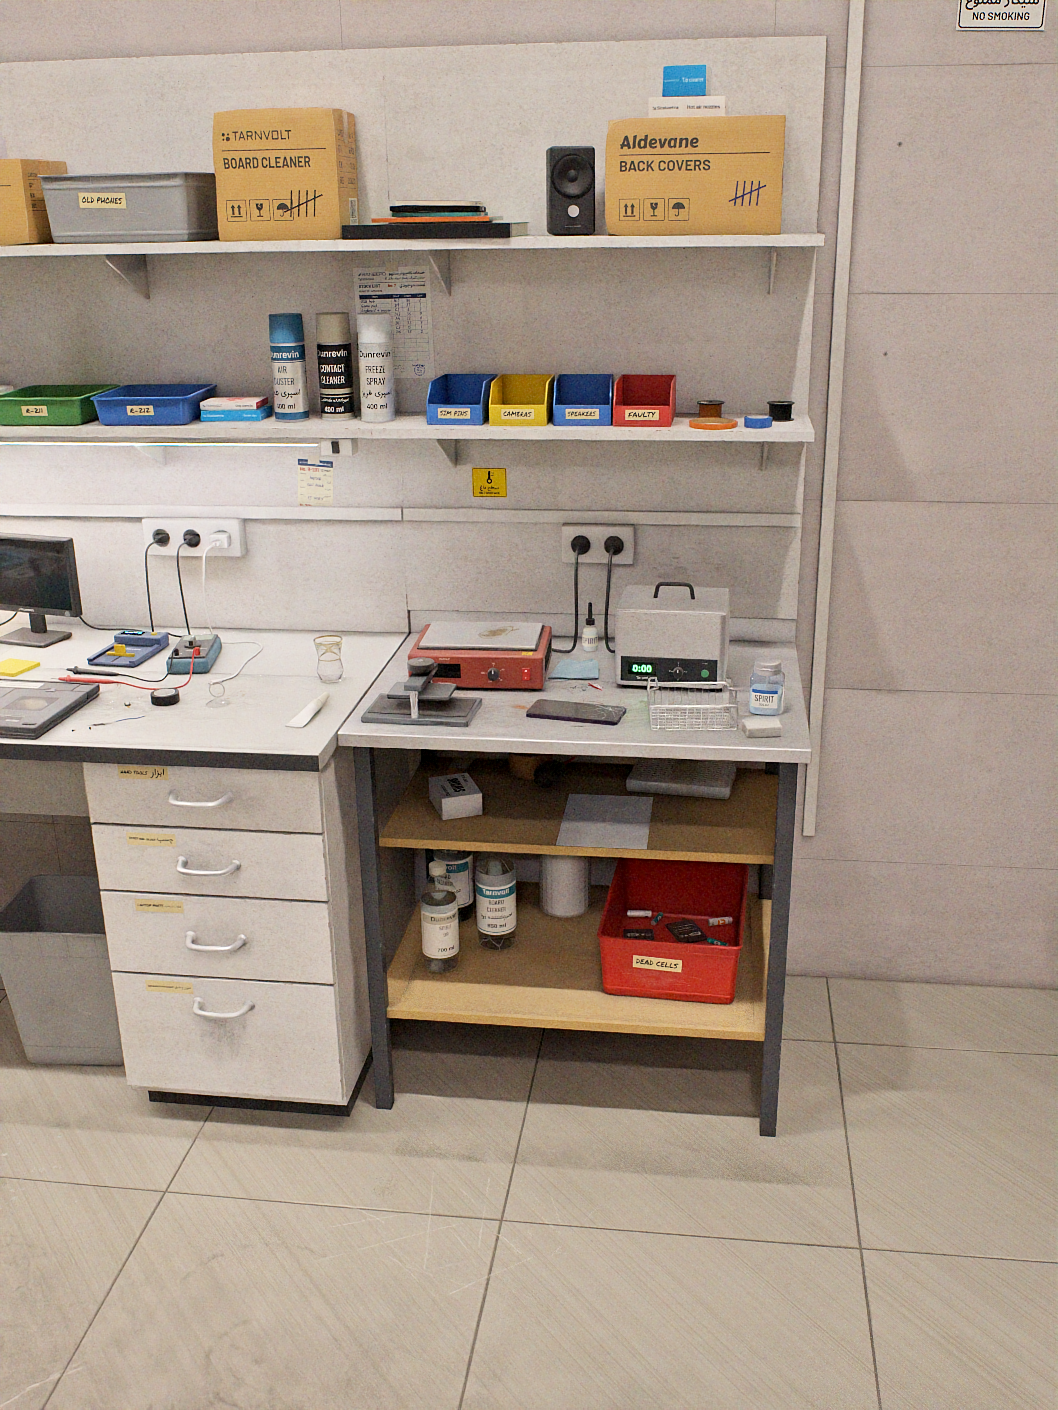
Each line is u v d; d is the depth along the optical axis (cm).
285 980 243.2
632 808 267.9
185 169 260.9
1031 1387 197.0
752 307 256.0
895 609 273.9
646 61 243.9
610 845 252.6
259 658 272.6
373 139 254.6
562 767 278.6
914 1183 239.3
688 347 260.0
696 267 254.9
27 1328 210.3
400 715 237.4
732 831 257.6
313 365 270.7
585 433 246.1
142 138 260.0
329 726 236.2
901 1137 251.3
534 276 259.3
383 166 256.0
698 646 246.5
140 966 246.3
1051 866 288.2
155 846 237.2
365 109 253.0
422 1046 281.2
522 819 264.0
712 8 241.2
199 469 281.2
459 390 266.9
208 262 266.4
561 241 235.3
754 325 257.1
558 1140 252.2
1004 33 236.4
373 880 244.5
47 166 254.6
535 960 270.6
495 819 264.2
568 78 246.6
